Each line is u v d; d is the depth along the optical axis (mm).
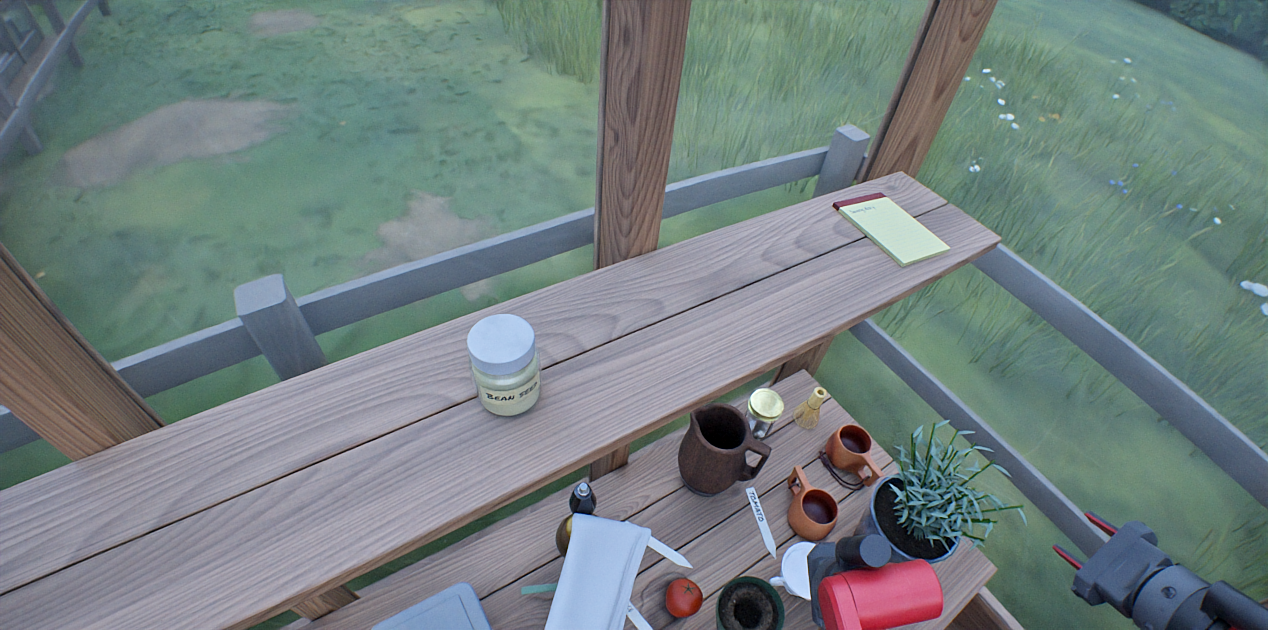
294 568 358
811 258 679
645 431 489
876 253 700
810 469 1087
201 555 353
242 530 371
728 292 617
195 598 332
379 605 821
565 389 497
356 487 408
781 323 588
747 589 822
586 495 788
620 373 517
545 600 861
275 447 421
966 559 975
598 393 498
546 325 550
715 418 992
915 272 682
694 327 569
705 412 956
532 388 452
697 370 529
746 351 553
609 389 502
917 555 841
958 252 728
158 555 347
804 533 956
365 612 810
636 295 594
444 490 416
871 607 507
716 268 641
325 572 360
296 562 361
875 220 745
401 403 467
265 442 423
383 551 377
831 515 992
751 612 843
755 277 637
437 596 767
